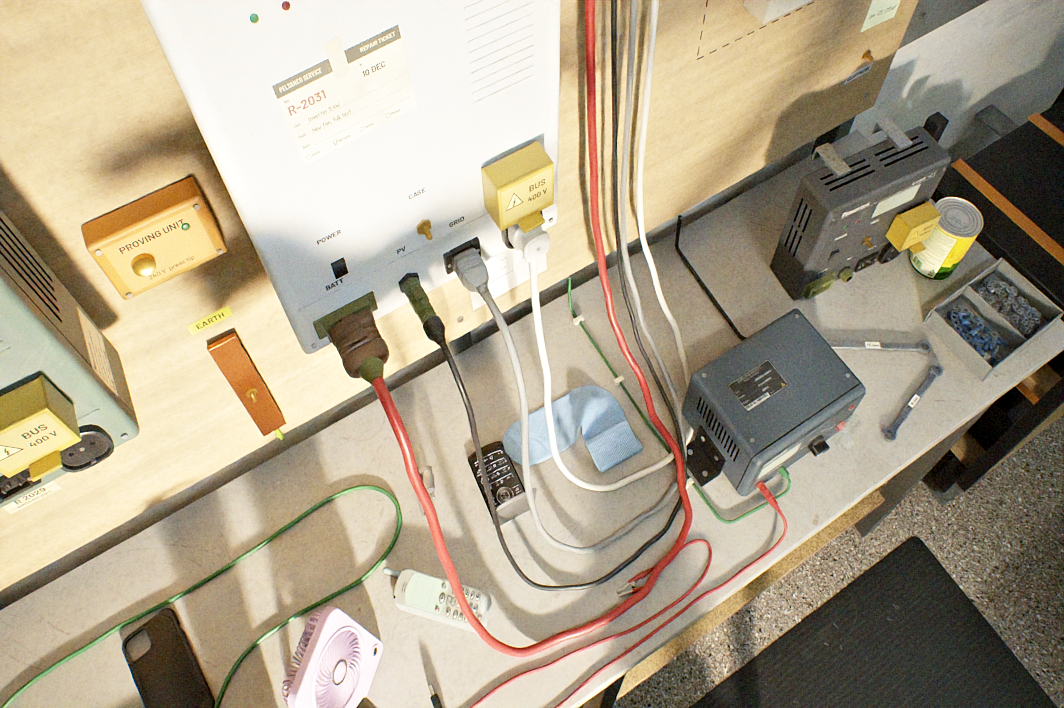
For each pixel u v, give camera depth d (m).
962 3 1.388
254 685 0.953
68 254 0.690
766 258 1.265
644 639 0.961
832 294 1.224
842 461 1.078
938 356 1.158
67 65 0.580
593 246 1.165
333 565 1.028
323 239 0.635
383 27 0.528
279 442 1.203
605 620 0.965
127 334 0.790
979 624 1.717
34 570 0.971
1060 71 1.956
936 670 1.672
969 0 1.394
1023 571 1.778
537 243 0.741
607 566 1.014
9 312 0.533
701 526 1.037
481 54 0.591
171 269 0.726
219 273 0.802
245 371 0.908
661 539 1.030
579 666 0.951
